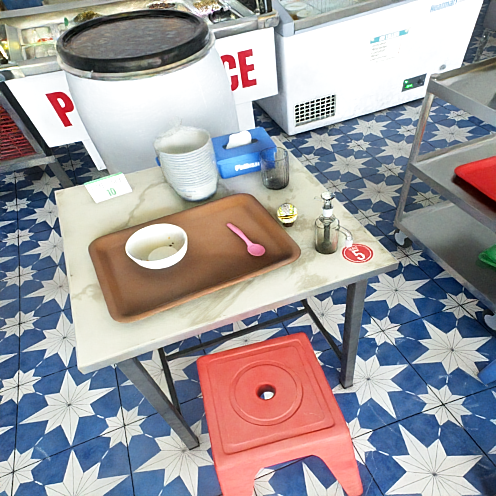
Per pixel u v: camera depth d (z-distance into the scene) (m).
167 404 1.028
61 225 1.013
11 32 2.219
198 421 1.359
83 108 1.306
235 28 2.014
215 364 1.015
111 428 1.377
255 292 0.805
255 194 1.028
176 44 1.224
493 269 1.497
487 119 1.112
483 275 1.482
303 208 0.971
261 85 2.305
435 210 1.741
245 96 2.319
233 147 1.084
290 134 2.540
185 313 0.786
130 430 1.365
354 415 1.324
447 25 2.383
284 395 0.944
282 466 1.246
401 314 1.566
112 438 1.355
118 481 1.269
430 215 1.723
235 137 1.059
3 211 2.276
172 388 1.291
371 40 2.282
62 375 1.531
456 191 1.363
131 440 1.343
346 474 1.047
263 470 1.244
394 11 2.218
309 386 0.952
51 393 1.487
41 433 1.395
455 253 1.565
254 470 0.900
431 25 2.348
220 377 0.989
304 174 1.067
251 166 1.078
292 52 2.177
